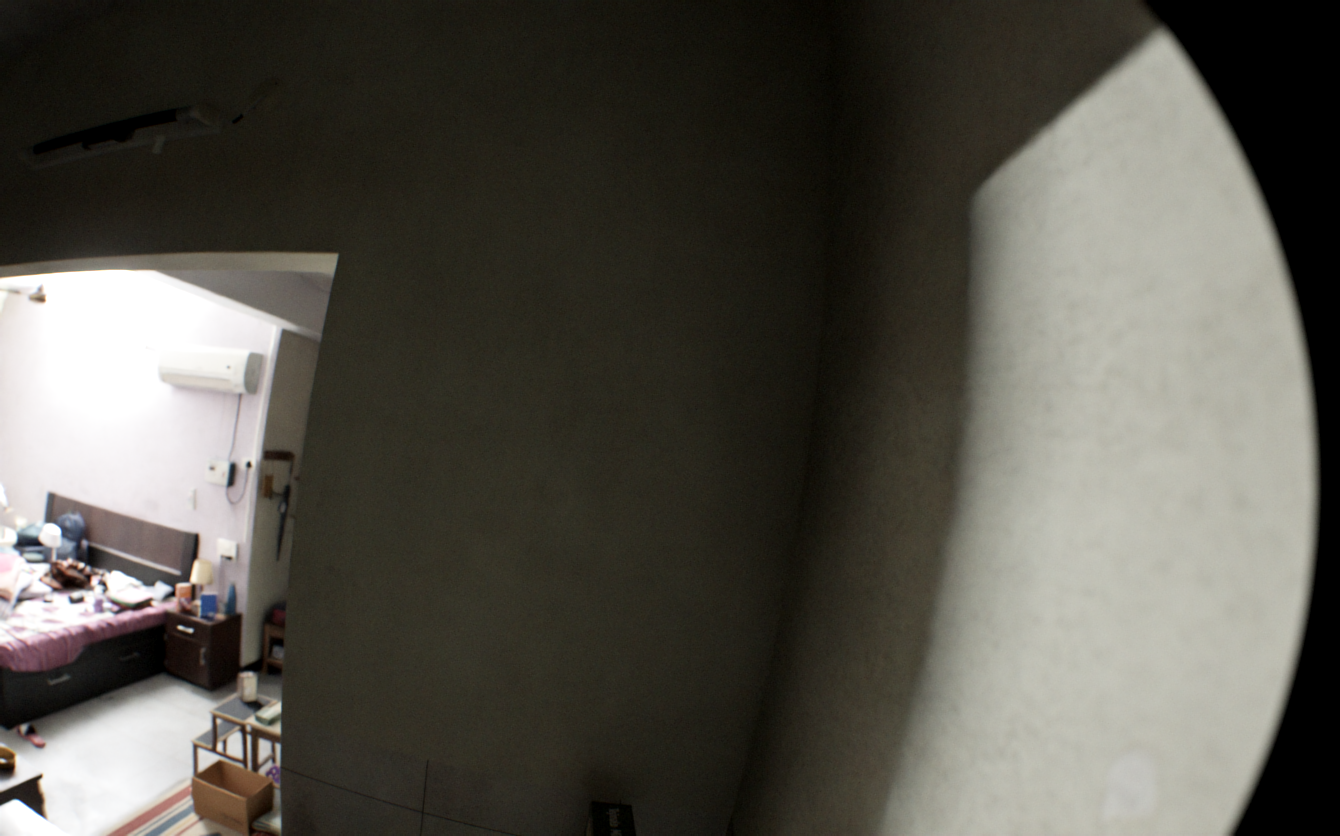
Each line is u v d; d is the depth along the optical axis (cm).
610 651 96.2
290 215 102.8
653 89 94.3
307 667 103.0
